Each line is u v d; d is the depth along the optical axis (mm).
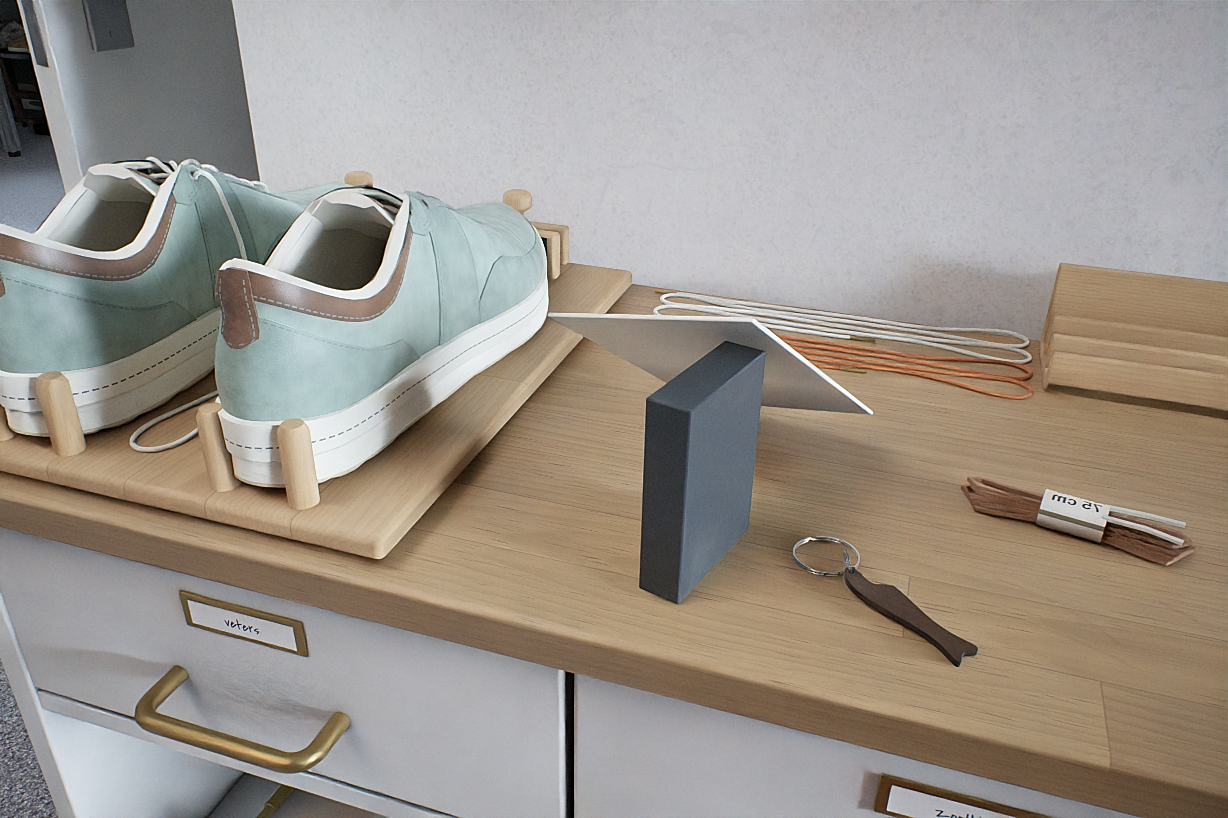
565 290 678
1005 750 354
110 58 957
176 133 1036
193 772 746
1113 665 385
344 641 477
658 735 438
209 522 457
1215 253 616
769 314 684
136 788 688
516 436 533
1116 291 610
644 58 674
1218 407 564
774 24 637
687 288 740
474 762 487
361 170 784
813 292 710
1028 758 352
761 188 688
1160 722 359
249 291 401
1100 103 599
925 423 555
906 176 654
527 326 590
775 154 675
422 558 436
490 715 467
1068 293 620
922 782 401
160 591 506
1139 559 446
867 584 416
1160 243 623
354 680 488
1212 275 622
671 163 701
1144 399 575
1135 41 578
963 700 367
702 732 428
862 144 653
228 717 537
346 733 510
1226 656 391
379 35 728
